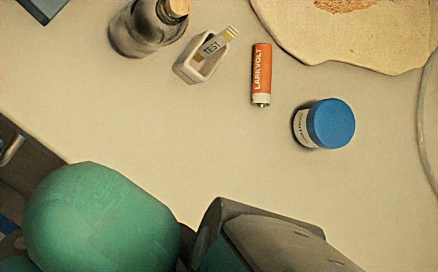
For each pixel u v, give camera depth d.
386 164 0.612
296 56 0.566
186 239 0.124
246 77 0.559
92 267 0.106
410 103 0.627
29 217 0.109
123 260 0.108
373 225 0.602
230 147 0.550
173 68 0.528
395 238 0.612
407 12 0.614
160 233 0.114
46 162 0.706
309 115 0.543
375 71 0.612
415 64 0.614
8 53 0.483
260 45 0.551
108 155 0.509
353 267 0.082
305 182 0.576
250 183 0.555
